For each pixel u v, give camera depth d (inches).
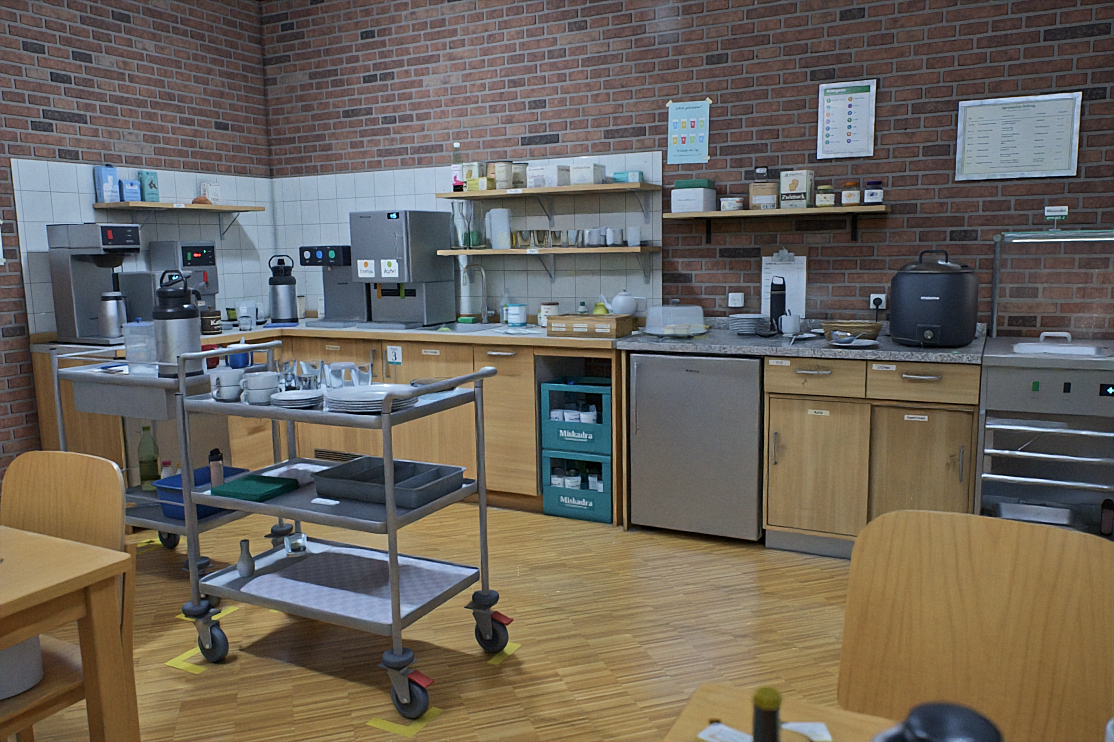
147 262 191.34
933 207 152.53
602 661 110.30
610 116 177.88
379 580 109.80
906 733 25.51
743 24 163.01
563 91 181.71
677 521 155.12
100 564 65.88
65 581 62.89
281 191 220.89
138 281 173.55
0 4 161.30
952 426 133.14
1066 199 143.25
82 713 100.20
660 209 175.34
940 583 55.90
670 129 172.25
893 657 56.89
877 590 57.20
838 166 158.86
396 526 96.39
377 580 109.81
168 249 185.89
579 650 113.42
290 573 112.75
